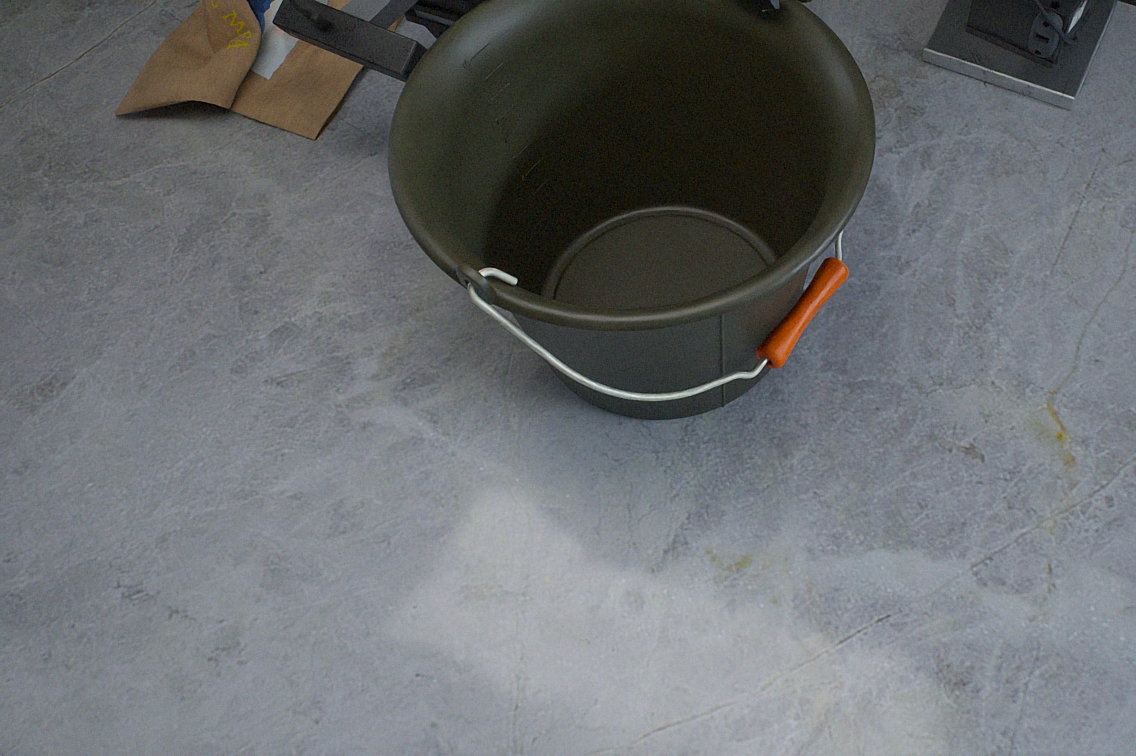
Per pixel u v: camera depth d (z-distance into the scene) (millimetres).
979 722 790
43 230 968
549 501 861
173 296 940
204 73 1006
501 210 865
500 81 819
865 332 947
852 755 776
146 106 1011
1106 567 850
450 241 702
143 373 903
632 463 879
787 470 881
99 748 760
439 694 786
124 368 905
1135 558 855
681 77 887
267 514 848
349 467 869
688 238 981
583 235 982
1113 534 864
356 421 889
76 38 1080
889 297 965
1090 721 793
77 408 886
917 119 1067
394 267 962
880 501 871
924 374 929
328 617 810
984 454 894
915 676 804
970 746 782
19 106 1036
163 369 906
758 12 818
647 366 784
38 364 904
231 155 1016
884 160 1041
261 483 860
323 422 887
